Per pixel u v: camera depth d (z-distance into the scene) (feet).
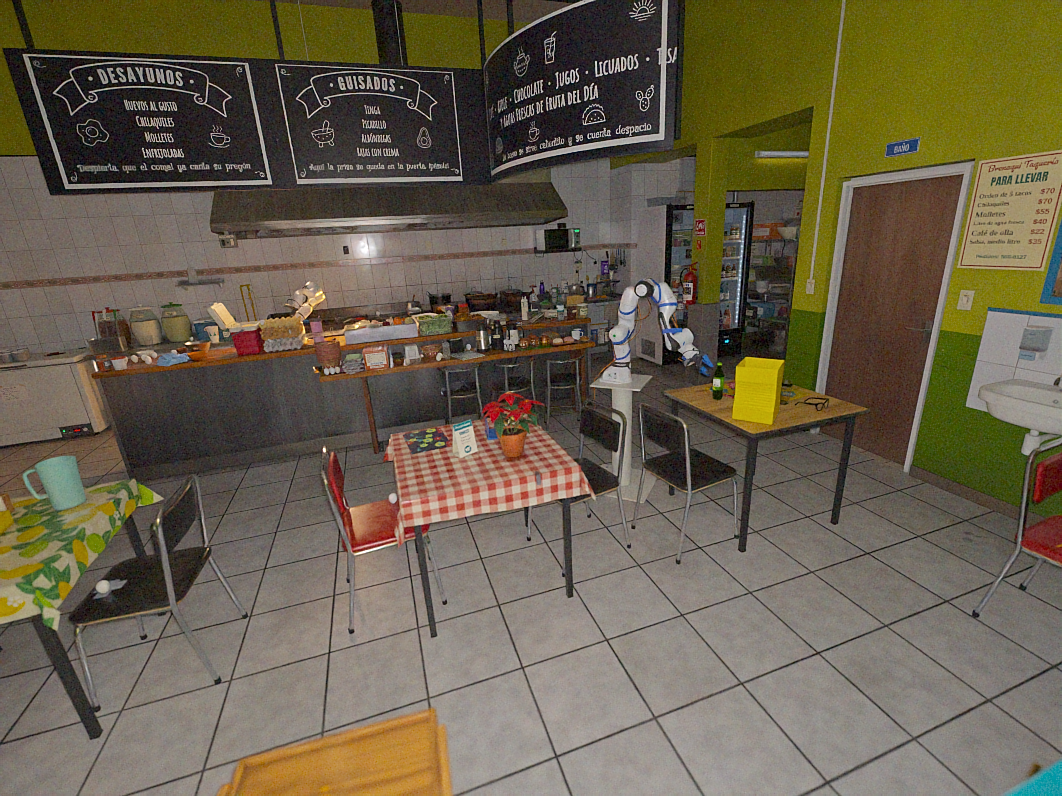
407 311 19.659
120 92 12.049
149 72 12.121
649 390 18.267
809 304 13.100
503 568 8.789
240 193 16.726
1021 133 8.408
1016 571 7.980
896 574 8.080
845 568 8.293
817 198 12.389
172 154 12.730
